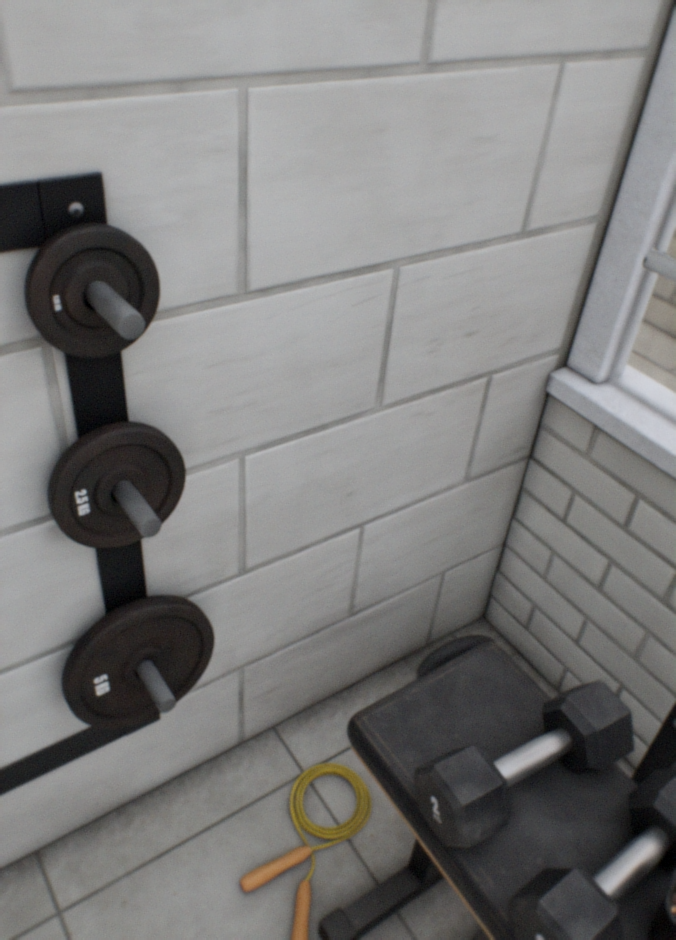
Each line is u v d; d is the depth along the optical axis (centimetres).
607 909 76.1
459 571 156.0
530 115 98.5
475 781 85.5
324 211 88.9
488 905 85.0
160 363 88.0
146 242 78.9
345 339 102.2
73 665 101.7
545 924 75.3
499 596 166.8
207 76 73.0
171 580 109.4
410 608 153.2
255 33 73.3
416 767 96.3
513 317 119.7
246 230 84.9
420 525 138.1
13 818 119.5
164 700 103.3
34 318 72.3
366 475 121.1
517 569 159.1
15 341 77.0
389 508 129.7
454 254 105.1
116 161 72.7
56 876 125.3
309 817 136.0
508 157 100.4
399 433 119.9
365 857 131.3
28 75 64.7
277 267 89.6
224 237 83.6
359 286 98.4
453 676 107.3
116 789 130.9
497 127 96.5
